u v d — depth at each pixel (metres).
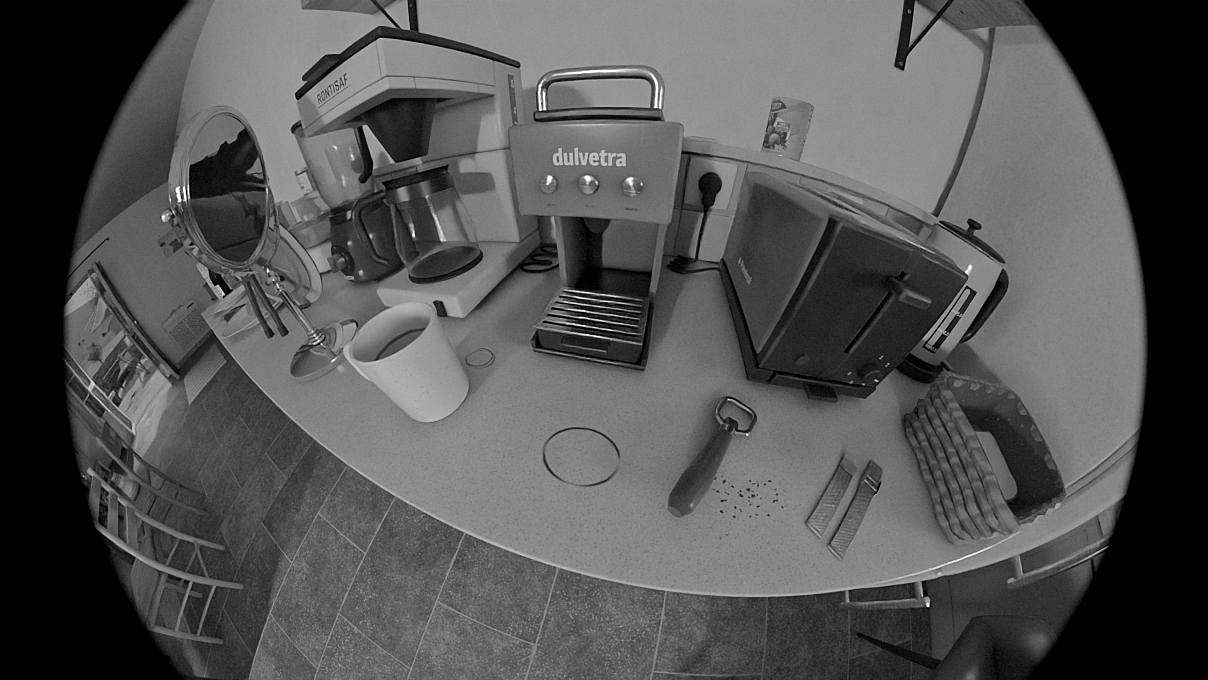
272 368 0.253
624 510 0.173
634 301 0.290
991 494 0.071
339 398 0.230
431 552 0.739
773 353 0.219
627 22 0.281
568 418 0.231
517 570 0.737
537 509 0.172
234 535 0.455
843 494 0.164
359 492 0.852
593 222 0.206
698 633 0.578
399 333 0.215
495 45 0.329
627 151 0.151
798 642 0.486
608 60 0.339
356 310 0.362
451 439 0.209
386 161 0.539
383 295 0.331
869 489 0.162
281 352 0.280
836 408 0.232
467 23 0.289
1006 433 0.128
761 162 0.325
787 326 0.196
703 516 0.168
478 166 0.337
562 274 0.323
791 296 0.189
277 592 0.397
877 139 0.290
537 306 0.360
